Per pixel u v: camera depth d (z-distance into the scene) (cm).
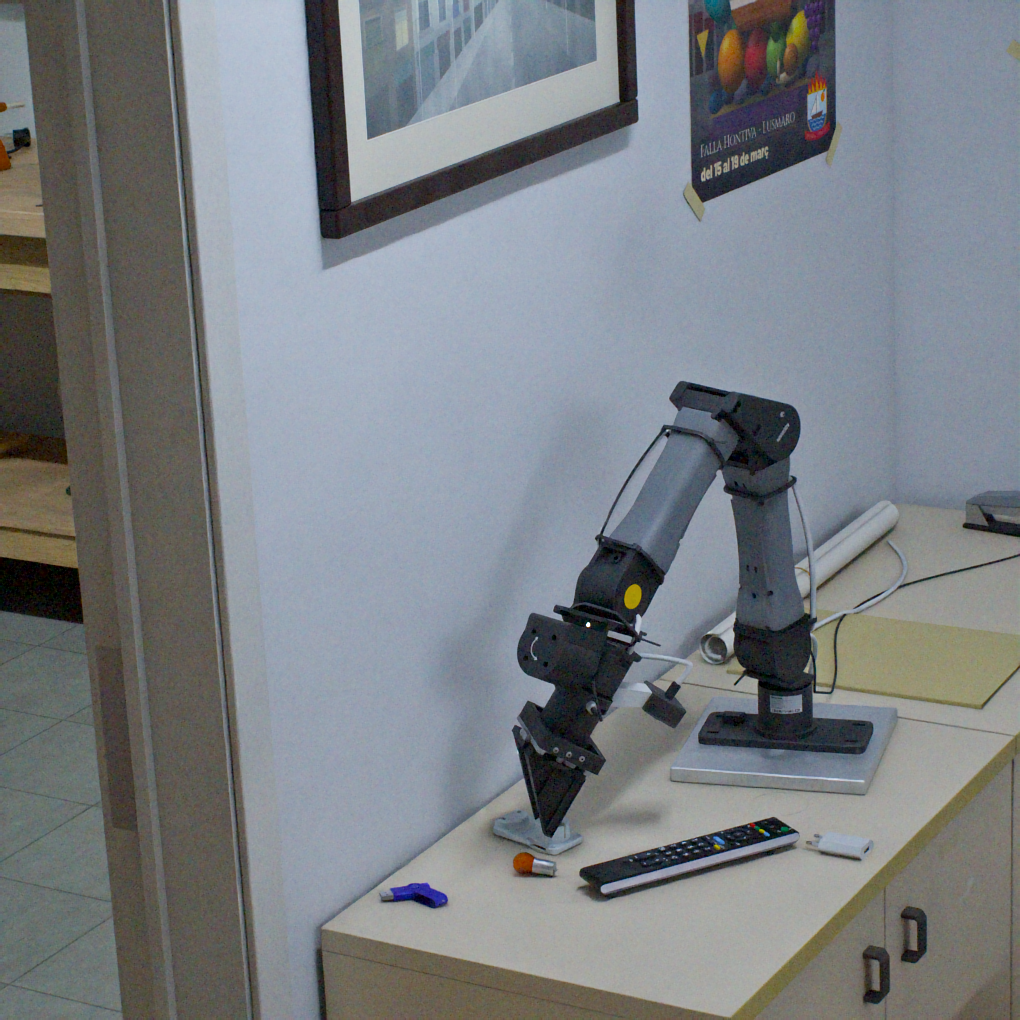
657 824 311.7
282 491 278.7
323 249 280.0
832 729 327.3
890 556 390.6
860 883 295.6
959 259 399.3
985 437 405.2
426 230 295.9
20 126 628.2
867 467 404.4
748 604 320.3
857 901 294.0
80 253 266.5
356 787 296.7
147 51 256.1
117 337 267.3
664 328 345.1
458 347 304.2
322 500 285.0
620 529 304.0
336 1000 293.6
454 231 300.7
